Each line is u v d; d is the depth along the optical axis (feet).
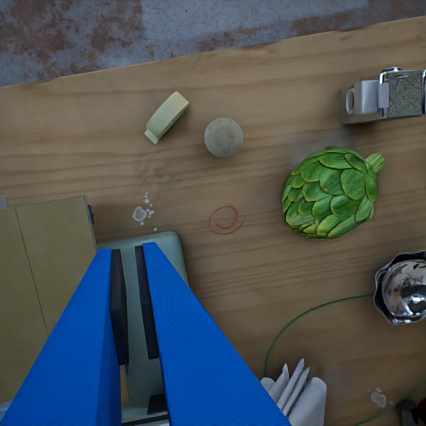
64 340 0.203
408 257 1.825
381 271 1.805
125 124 1.750
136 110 1.743
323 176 1.524
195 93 1.745
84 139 1.751
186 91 1.741
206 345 0.187
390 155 1.835
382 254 1.910
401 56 1.766
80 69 4.480
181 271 1.697
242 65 1.736
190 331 0.201
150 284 0.263
